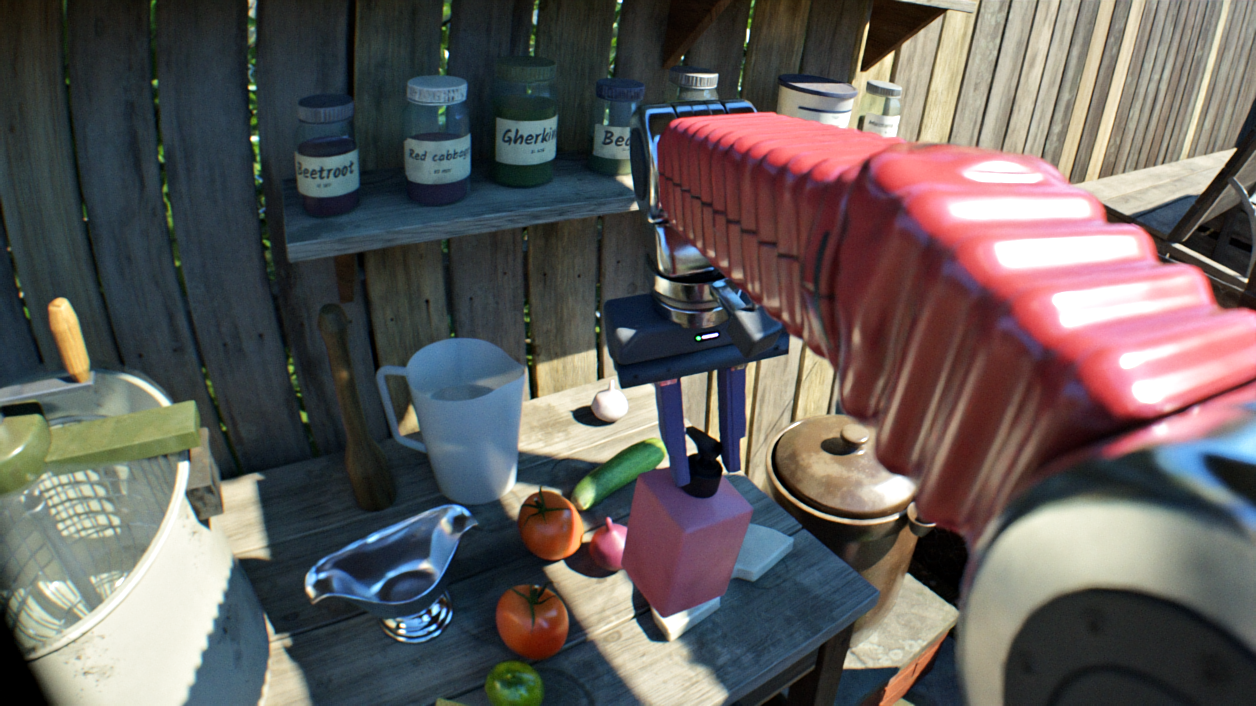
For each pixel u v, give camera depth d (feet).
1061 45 6.393
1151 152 9.597
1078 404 0.371
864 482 3.608
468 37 2.441
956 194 0.538
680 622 2.116
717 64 3.540
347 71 2.188
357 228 1.806
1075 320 0.429
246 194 1.829
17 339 0.962
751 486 3.017
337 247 1.726
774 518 2.857
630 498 2.726
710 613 2.252
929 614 4.423
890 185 0.551
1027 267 0.483
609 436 3.063
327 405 2.306
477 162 2.580
